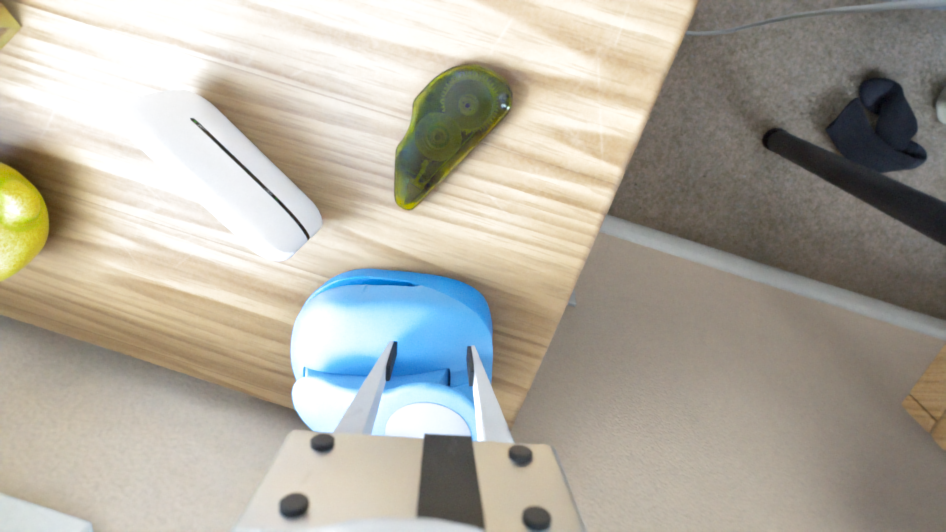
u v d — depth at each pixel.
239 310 0.328
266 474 0.113
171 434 0.354
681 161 0.967
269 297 0.319
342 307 0.259
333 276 0.305
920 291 1.006
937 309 1.017
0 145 0.300
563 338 0.601
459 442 0.129
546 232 0.271
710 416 0.542
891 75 0.851
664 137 0.952
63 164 0.299
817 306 0.931
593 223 0.265
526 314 0.296
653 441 0.483
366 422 0.165
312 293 0.313
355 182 0.275
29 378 0.363
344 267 0.301
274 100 0.262
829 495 0.482
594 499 0.403
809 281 1.010
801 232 0.990
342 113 0.259
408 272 0.294
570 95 0.239
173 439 0.351
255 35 0.249
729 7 0.843
